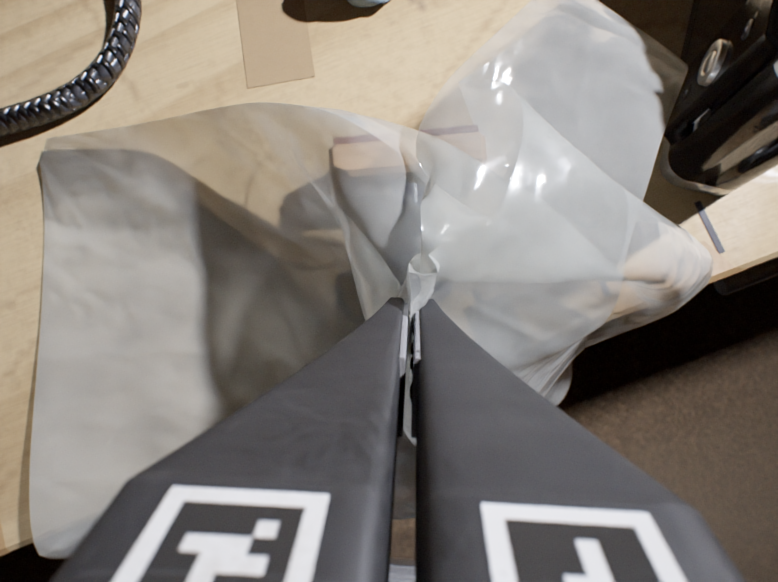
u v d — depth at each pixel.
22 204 0.236
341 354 0.100
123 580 0.050
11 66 0.246
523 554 0.054
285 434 0.073
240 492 0.061
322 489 0.062
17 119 0.230
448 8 0.238
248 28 0.242
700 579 0.052
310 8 0.242
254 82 0.238
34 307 0.229
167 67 0.242
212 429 0.075
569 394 1.033
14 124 0.231
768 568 0.970
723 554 0.055
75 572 0.052
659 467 1.005
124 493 0.062
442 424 0.077
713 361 1.027
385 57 0.236
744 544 0.978
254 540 0.055
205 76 0.240
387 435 0.075
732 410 1.012
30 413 0.223
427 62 0.235
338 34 0.239
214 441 0.071
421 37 0.237
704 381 1.022
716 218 0.218
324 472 0.065
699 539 0.057
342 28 0.240
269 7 0.243
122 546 0.054
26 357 0.226
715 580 0.052
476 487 0.063
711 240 0.217
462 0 0.238
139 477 0.064
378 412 0.080
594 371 1.036
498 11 0.237
